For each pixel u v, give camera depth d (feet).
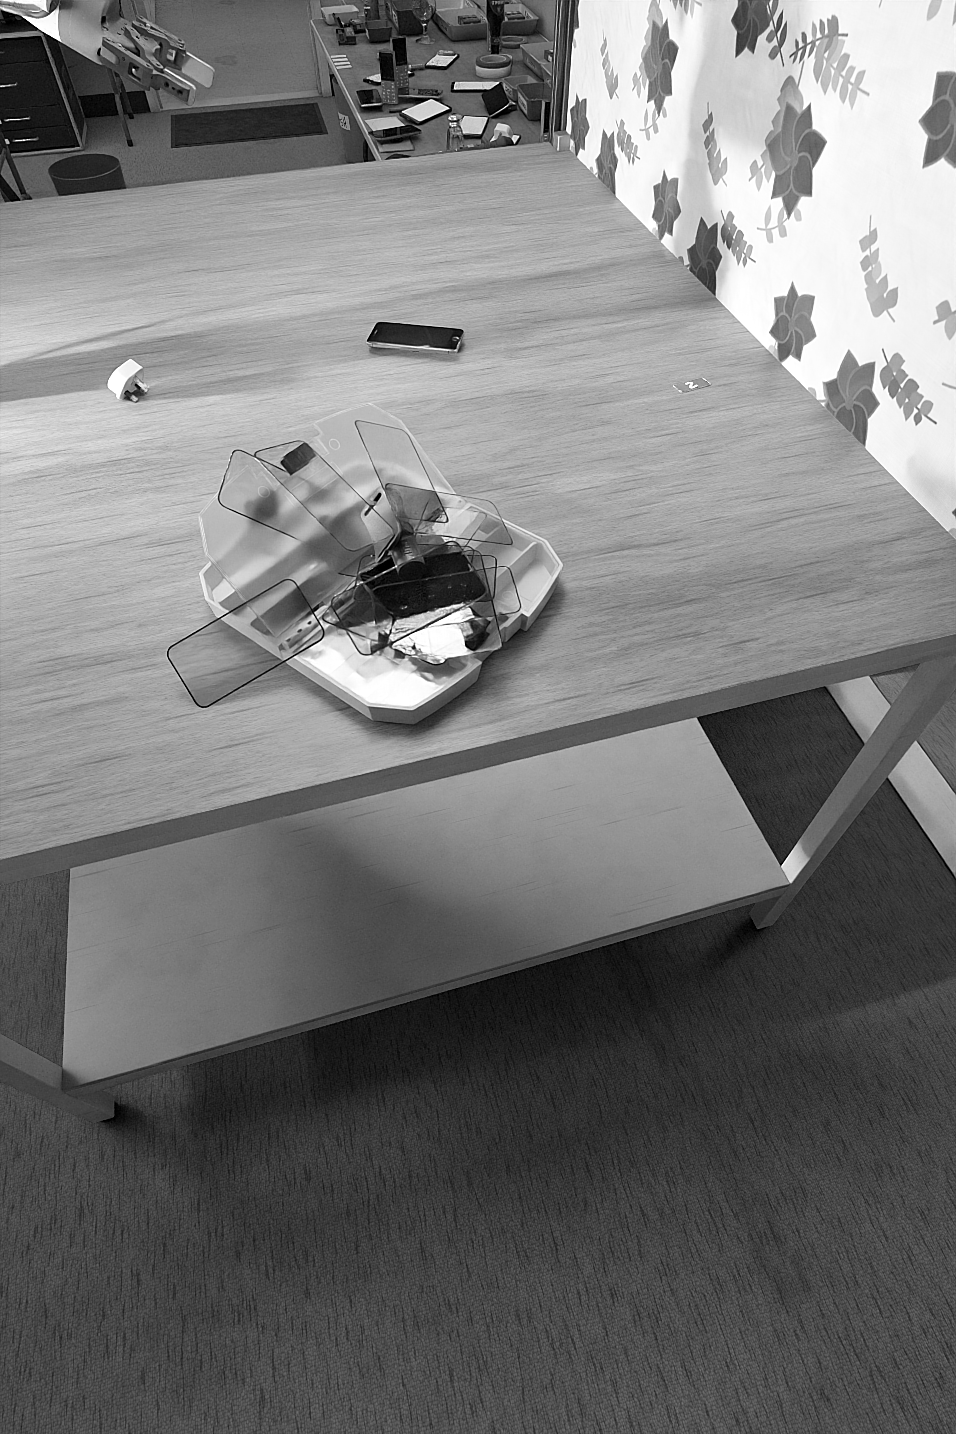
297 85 15.804
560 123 5.379
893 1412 3.619
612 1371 3.715
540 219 4.714
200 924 4.294
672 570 2.839
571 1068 4.531
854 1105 4.400
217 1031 3.951
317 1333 3.811
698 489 3.123
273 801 2.304
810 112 3.159
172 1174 4.225
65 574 2.854
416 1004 4.758
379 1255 3.998
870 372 3.157
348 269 4.332
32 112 13.140
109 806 2.259
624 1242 4.022
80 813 2.246
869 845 5.381
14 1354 3.773
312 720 2.441
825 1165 4.223
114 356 3.787
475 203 4.869
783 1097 4.428
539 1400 3.655
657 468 3.209
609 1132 4.329
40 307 4.095
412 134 6.865
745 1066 4.529
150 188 5.062
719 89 3.688
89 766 2.343
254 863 4.514
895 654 2.639
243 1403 3.658
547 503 3.078
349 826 4.656
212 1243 4.035
